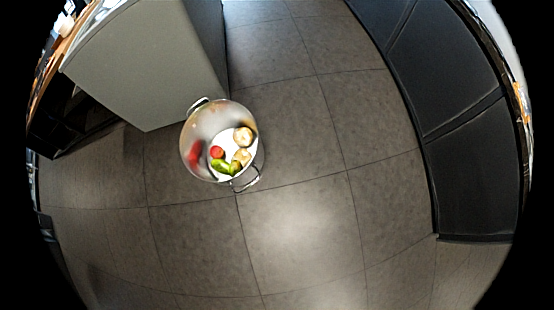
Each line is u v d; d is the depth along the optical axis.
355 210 0.960
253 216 0.964
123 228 0.916
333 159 1.037
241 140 0.995
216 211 0.970
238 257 0.902
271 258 0.901
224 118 0.956
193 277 0.857
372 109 1.113
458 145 0.649
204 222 0.953
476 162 0.513
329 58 1.215
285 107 1.119
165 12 0.388
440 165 0.818
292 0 1.414
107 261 0.814
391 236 0.907
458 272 0.725
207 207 0.975
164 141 1.077
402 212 0.942
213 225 0.949
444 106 0.715
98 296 0.622
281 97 1.136
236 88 1.159
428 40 0.670
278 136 1.074
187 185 1.007
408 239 0.891
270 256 0.905
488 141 0.416
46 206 0.817
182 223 0.948
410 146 1.047
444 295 0.673
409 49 0.863
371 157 1.035
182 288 0.827
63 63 0.249
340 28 1.305
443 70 0.645
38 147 0.612
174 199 0.984
